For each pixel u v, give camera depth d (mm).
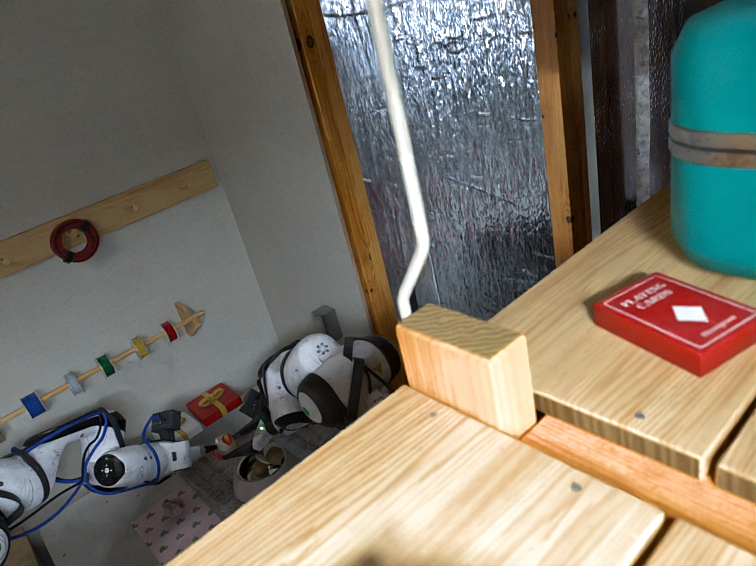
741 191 411
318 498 362
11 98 1507
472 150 2669
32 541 1786
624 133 2099
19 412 1585
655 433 348
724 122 398
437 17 2464
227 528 357
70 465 1812
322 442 1807
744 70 375
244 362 2142
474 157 2680
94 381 1804
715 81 391
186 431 1866
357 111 3137
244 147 1702
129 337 1846
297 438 1849
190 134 1830
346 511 348
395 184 3184
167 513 1655
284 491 373
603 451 371
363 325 1672
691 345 380
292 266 1833
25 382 1677
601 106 2115
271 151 1598
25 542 1681
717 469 322
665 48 1864
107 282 1765
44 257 1621
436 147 2821
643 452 356
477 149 2641
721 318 397
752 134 388
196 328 1875
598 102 2117
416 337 407
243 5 1377
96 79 1625
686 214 455
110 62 1639
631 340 424
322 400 1071
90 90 1622
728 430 344
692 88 407
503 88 2389
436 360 402
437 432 390
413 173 358
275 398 1458
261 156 1652
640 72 1957
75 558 1614
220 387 2019
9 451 1688
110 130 1678
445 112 2679
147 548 1590
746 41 371
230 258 2014
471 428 386
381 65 330
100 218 1695
